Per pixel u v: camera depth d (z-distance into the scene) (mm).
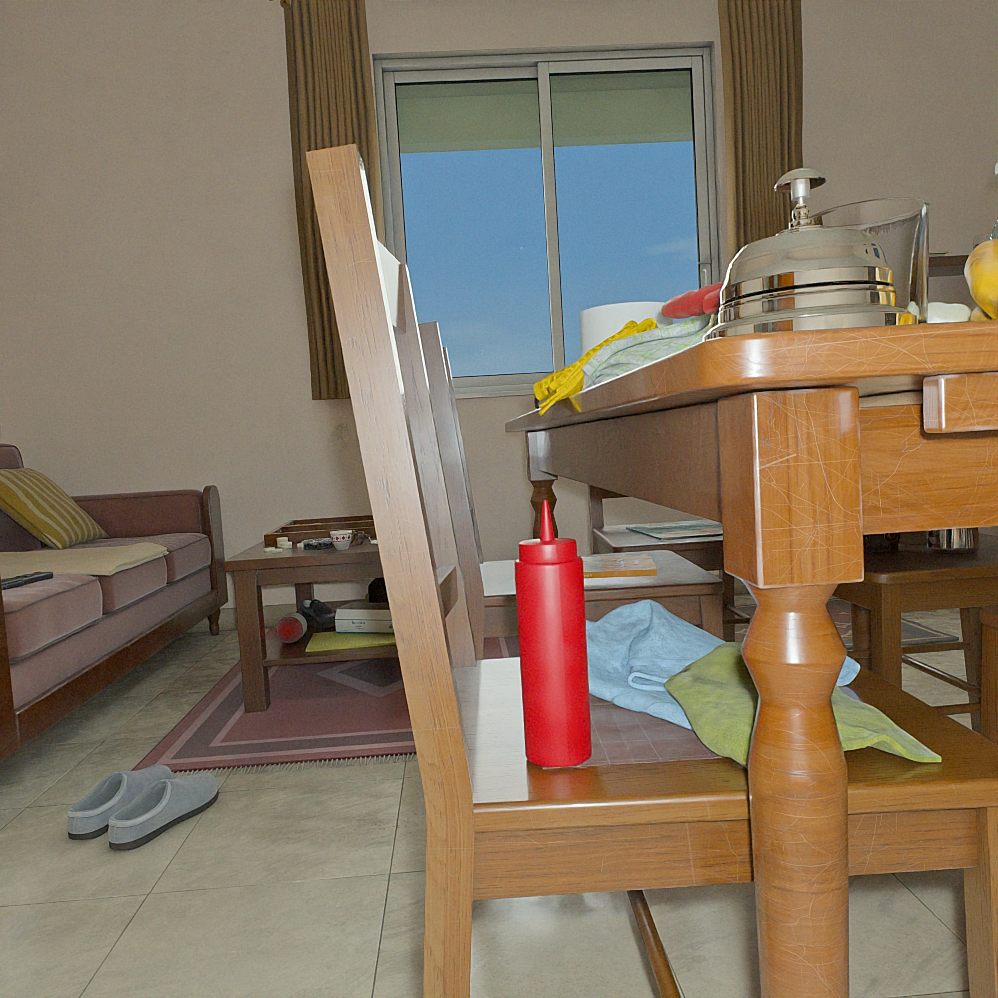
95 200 3294
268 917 1277
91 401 3348
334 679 2566
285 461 3404
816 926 500
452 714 583
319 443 3406
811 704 497
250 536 3418
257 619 2265
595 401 732
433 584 576
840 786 497
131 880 1416
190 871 1435
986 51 3436
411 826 1555
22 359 3322
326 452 3410
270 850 1494
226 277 3341
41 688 1899
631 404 601
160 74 3274
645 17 3355
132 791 1692
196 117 3292
